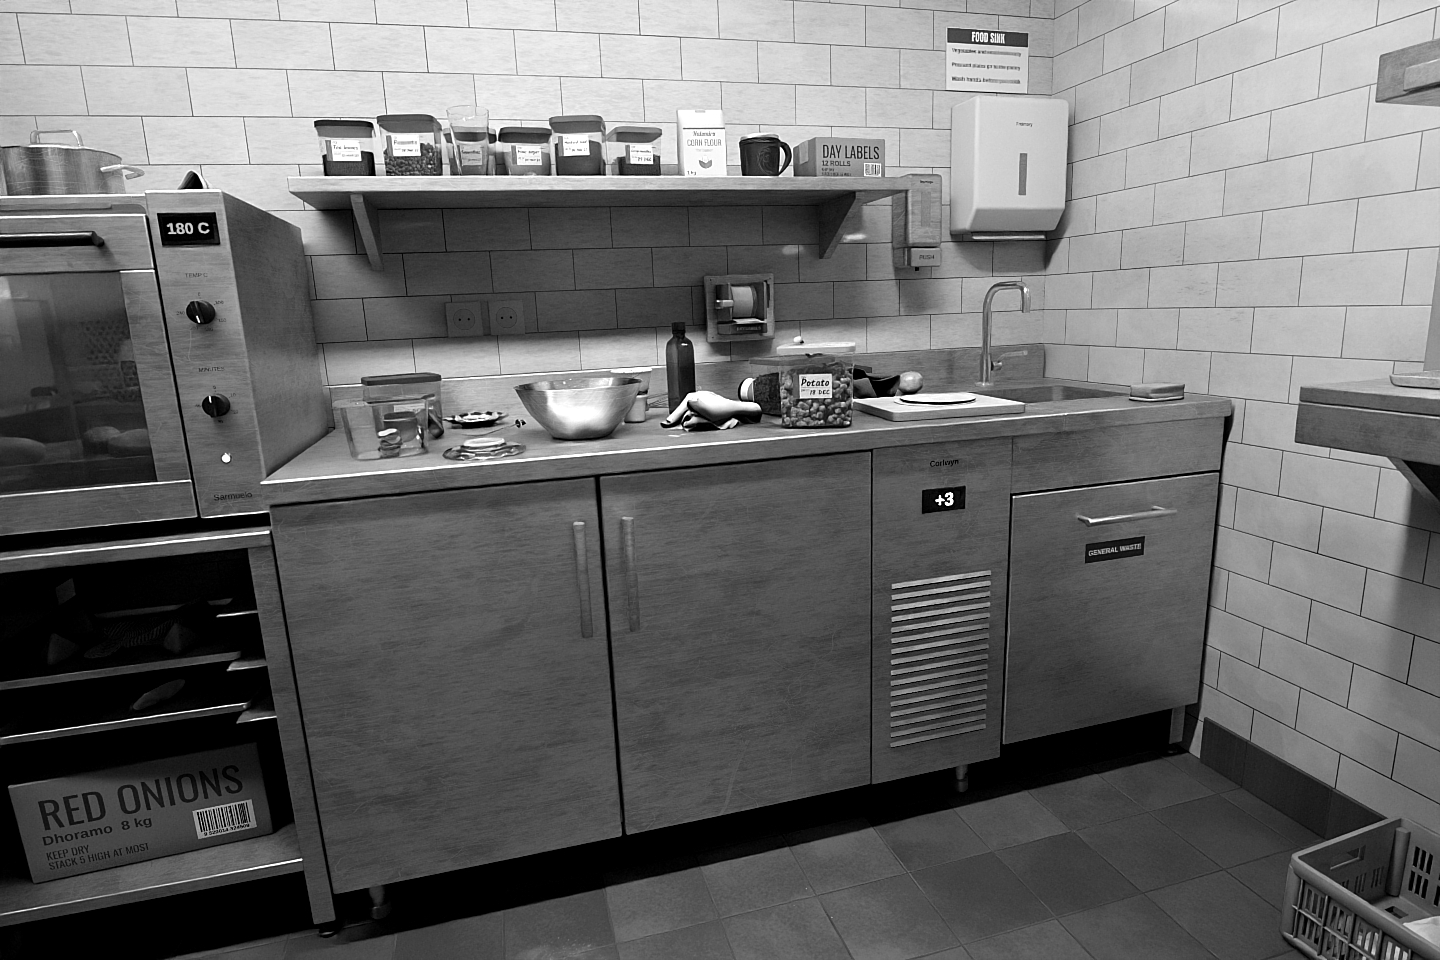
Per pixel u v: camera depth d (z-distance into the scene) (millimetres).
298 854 1469
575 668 1472
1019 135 2091
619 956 1427
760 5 1977
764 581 1543
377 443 1612
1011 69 2184
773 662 1582
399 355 1907
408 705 1401
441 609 1385
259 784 1505
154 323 1251
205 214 1240
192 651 1446
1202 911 1468
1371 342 1474
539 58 1865
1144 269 1980
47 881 1412
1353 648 1560
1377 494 1489
